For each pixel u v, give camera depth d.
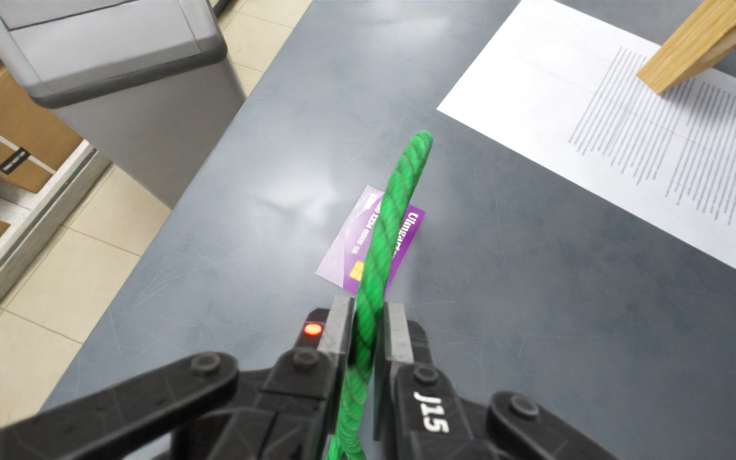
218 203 0.269
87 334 1.037
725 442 0.213
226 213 0.266
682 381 0.226
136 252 1.141
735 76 0.336
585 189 0.282
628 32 0.357
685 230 0.269
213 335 0.231
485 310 0.242
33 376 0.989
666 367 0.230
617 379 0.226
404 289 0.246
